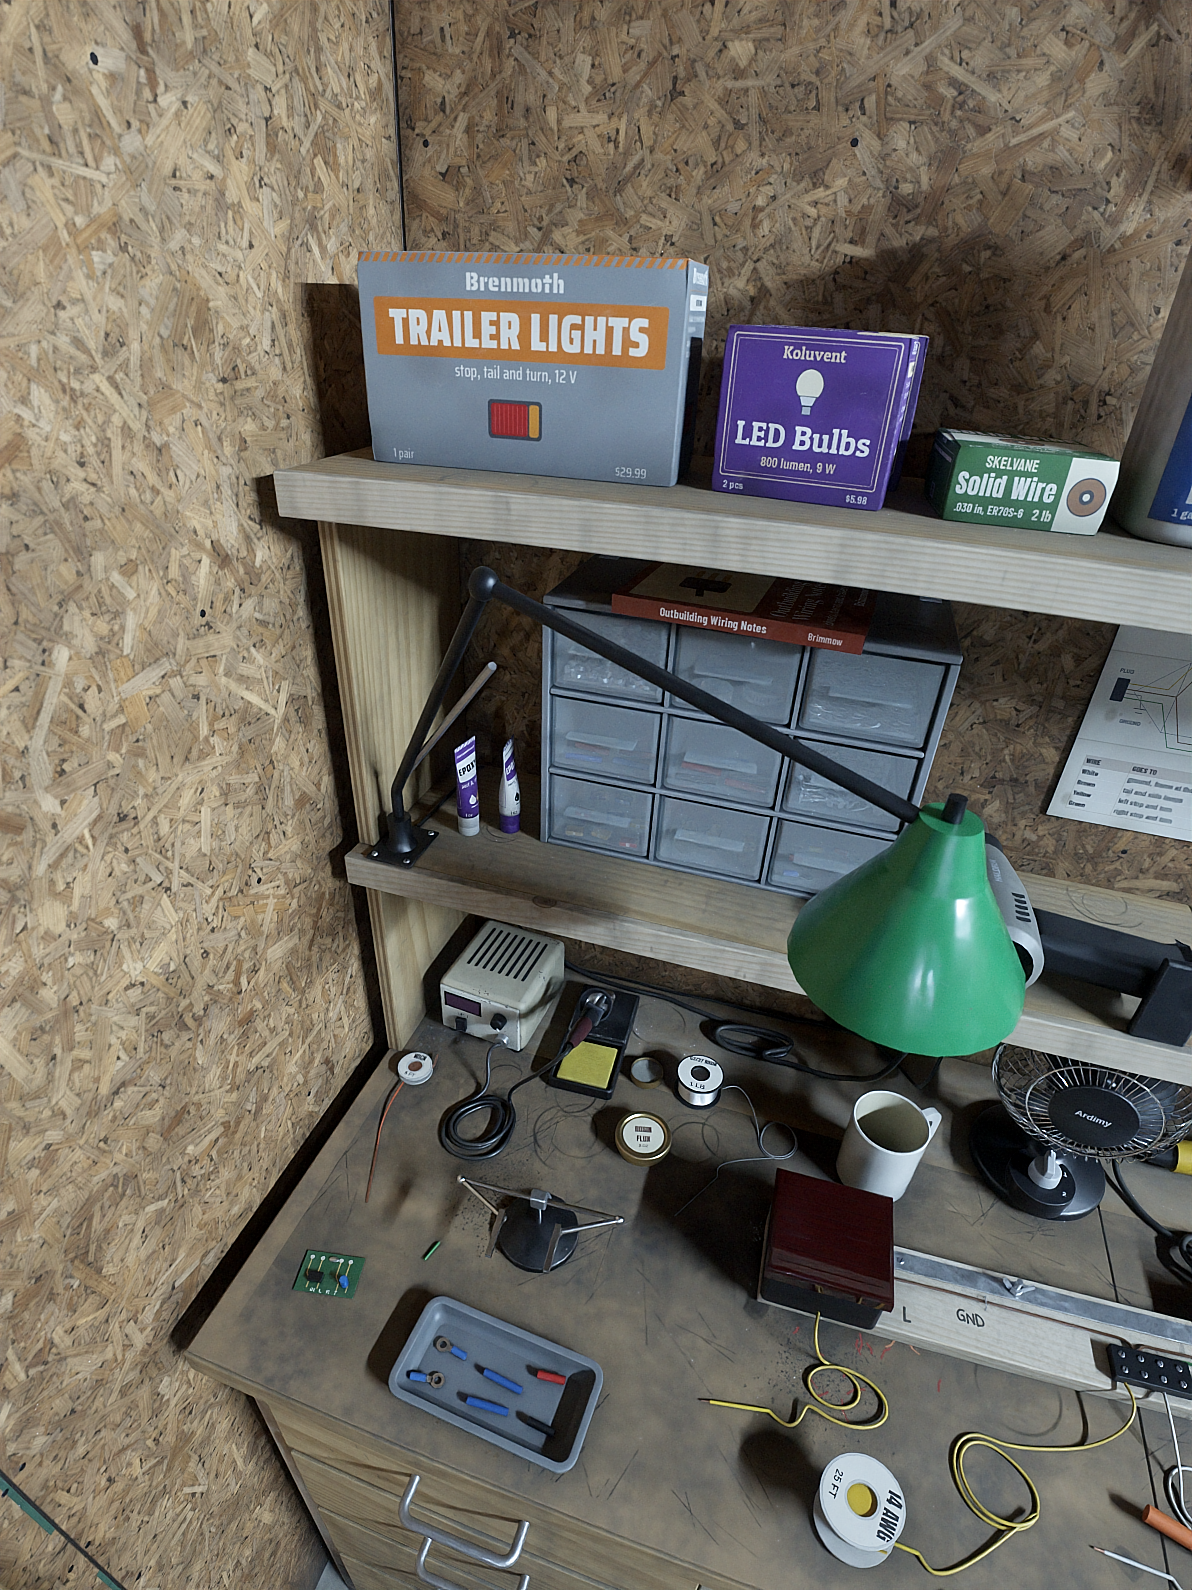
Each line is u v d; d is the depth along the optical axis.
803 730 0.719
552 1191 0.872
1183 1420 0.692
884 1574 0.600
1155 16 0.529
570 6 0.629
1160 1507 0.636
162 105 0.486
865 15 0.579
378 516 0.607
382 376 0.626
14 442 0.447
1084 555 0.495
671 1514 0.632
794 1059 1.039
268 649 0.702
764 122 0.632
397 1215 0.841
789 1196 0.826
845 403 0.543
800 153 0.635
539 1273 0.796
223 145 0.538
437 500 0.586
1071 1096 0.759
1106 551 0.508
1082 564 0.479
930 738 0.683
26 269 0.430
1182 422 0.498
